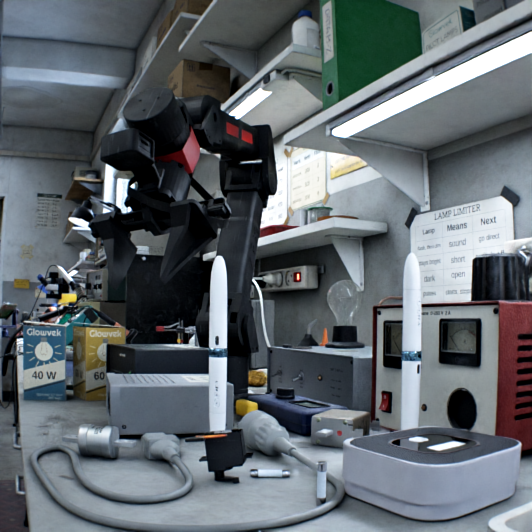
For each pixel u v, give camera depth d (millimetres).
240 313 810
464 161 940
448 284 964
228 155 895
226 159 942
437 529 304
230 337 805
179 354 722
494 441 370
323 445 543
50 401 763
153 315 1745
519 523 258
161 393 566
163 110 595
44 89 4478
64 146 5571
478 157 908
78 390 818
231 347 868
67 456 467
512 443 359
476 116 830
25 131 5403
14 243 5304
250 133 885
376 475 352
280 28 1639
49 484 362
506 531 238
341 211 1306
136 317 1722
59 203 5520
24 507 2271
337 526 320
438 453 346
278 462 480
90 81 3825
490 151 882
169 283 1774
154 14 3339
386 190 1150
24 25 3325
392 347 593
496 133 868
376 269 1173
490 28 558
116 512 334
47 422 611
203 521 328
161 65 2235
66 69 3622
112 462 459
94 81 3830
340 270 1301
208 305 830
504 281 542
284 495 385
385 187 1153
